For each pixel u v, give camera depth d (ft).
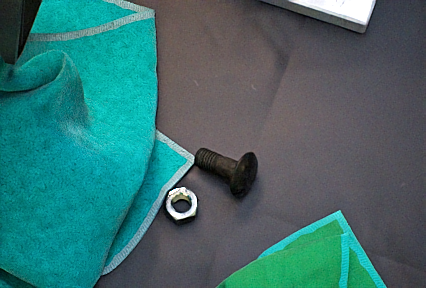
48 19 2.045
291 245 1.855
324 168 1.920
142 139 1.837
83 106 1.814
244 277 1.787
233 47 2.025
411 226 1.873
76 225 1.721
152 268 1.843
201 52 2.021
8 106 1.669
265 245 1.860
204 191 1.902
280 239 1.864
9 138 1.647
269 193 1.900
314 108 1.970
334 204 1.891
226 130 1.952
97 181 1.717
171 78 1.998
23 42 1.639
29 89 1.712
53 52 1.727
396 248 1.856
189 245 1.860
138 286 1.830
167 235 1.868
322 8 2.008
